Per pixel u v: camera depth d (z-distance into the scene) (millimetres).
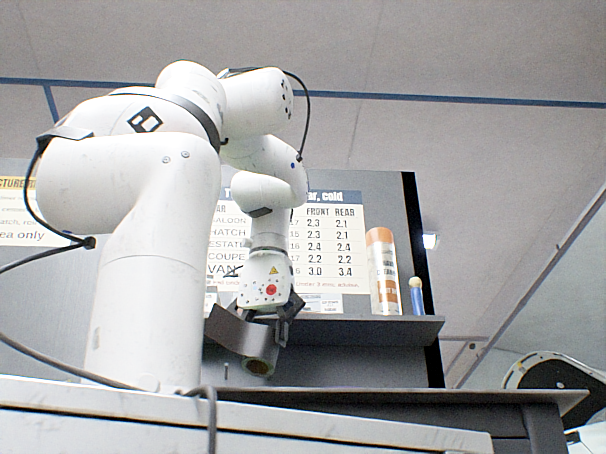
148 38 2461
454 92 2720
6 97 2690
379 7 2370
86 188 639
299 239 1706
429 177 3175
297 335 1512
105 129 730
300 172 1215
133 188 636
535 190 3277
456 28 2453
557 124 2890
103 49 2499
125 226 603
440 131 2911
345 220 1748
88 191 639
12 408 384
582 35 2492
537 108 2806
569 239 3561
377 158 3052
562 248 3635
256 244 1290
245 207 1281
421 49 2531
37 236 1651
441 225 3512
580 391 902
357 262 1683
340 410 897
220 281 1624
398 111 2803
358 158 3049
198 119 737
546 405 919
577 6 2384
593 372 6505
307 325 1471
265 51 2523
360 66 2594
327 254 1688
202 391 405
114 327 549
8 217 1673
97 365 537
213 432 375
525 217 3467
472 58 2573
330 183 1810
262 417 432
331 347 1556
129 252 584
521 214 3444
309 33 2458
